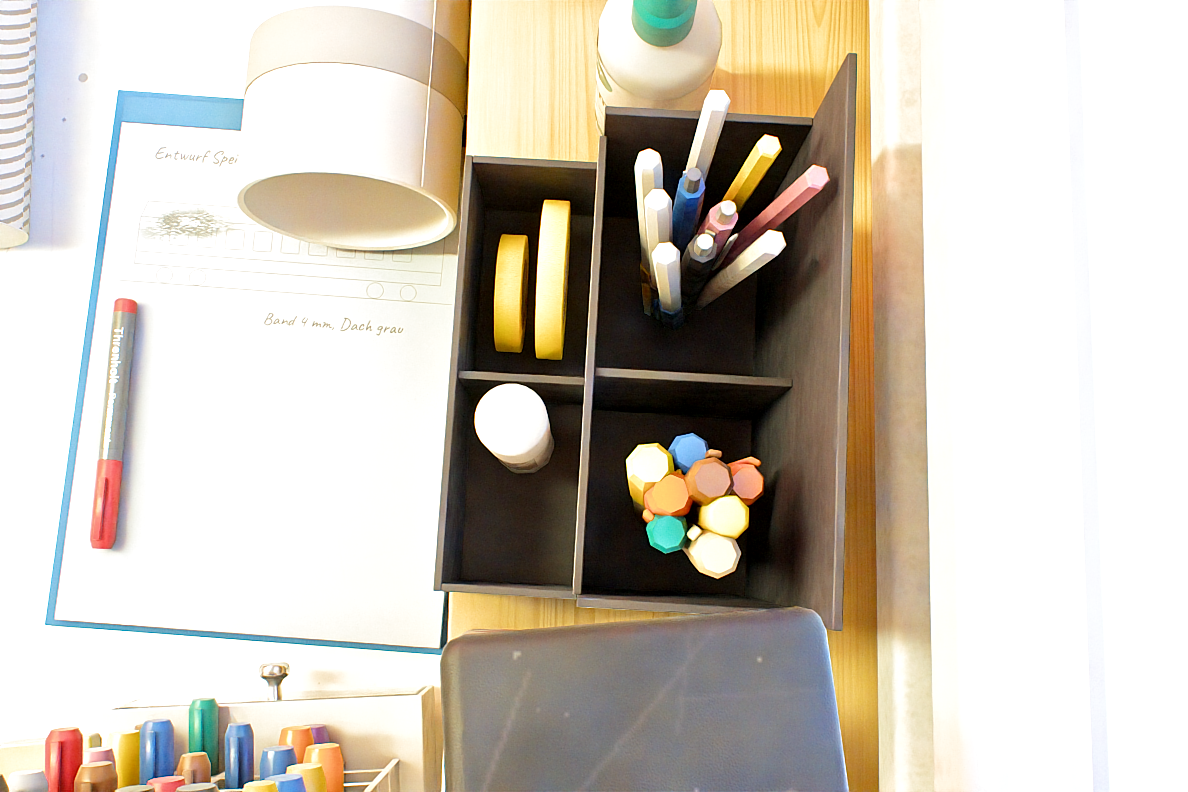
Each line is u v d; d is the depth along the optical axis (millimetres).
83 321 651
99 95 669
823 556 324
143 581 623
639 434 484
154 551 625
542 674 125
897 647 380
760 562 438
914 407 389
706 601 385
